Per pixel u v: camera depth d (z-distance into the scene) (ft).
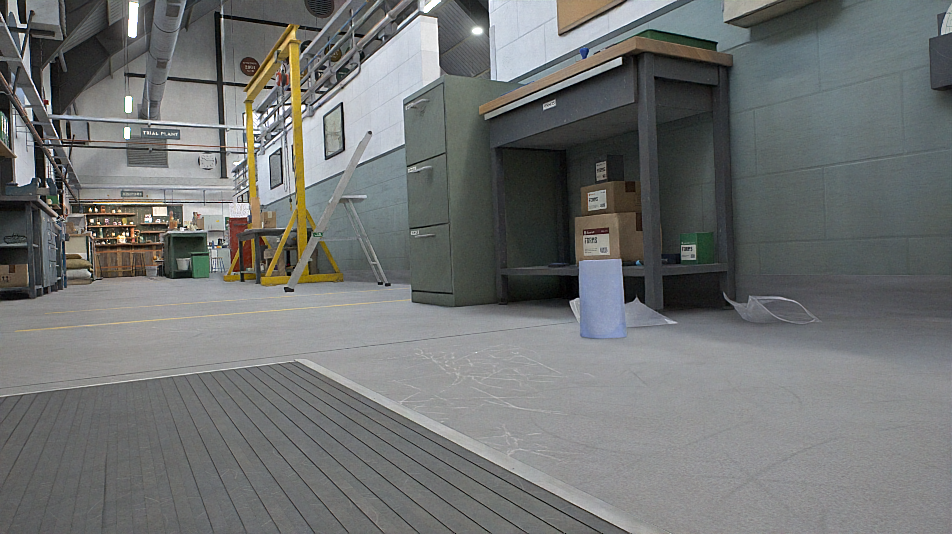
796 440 2.302
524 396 3.201
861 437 2.301
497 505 1.798
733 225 7.044
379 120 17.984
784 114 6.448
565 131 7.942
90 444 2.613
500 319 6.961
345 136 20.673
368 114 18.736
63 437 2.725
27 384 4.132
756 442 2.300
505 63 10.967
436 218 9.217
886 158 5.607
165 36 41.164
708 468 2.056
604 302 5.133
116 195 63.656
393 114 17.072
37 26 25.396
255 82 25.918
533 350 4.678
